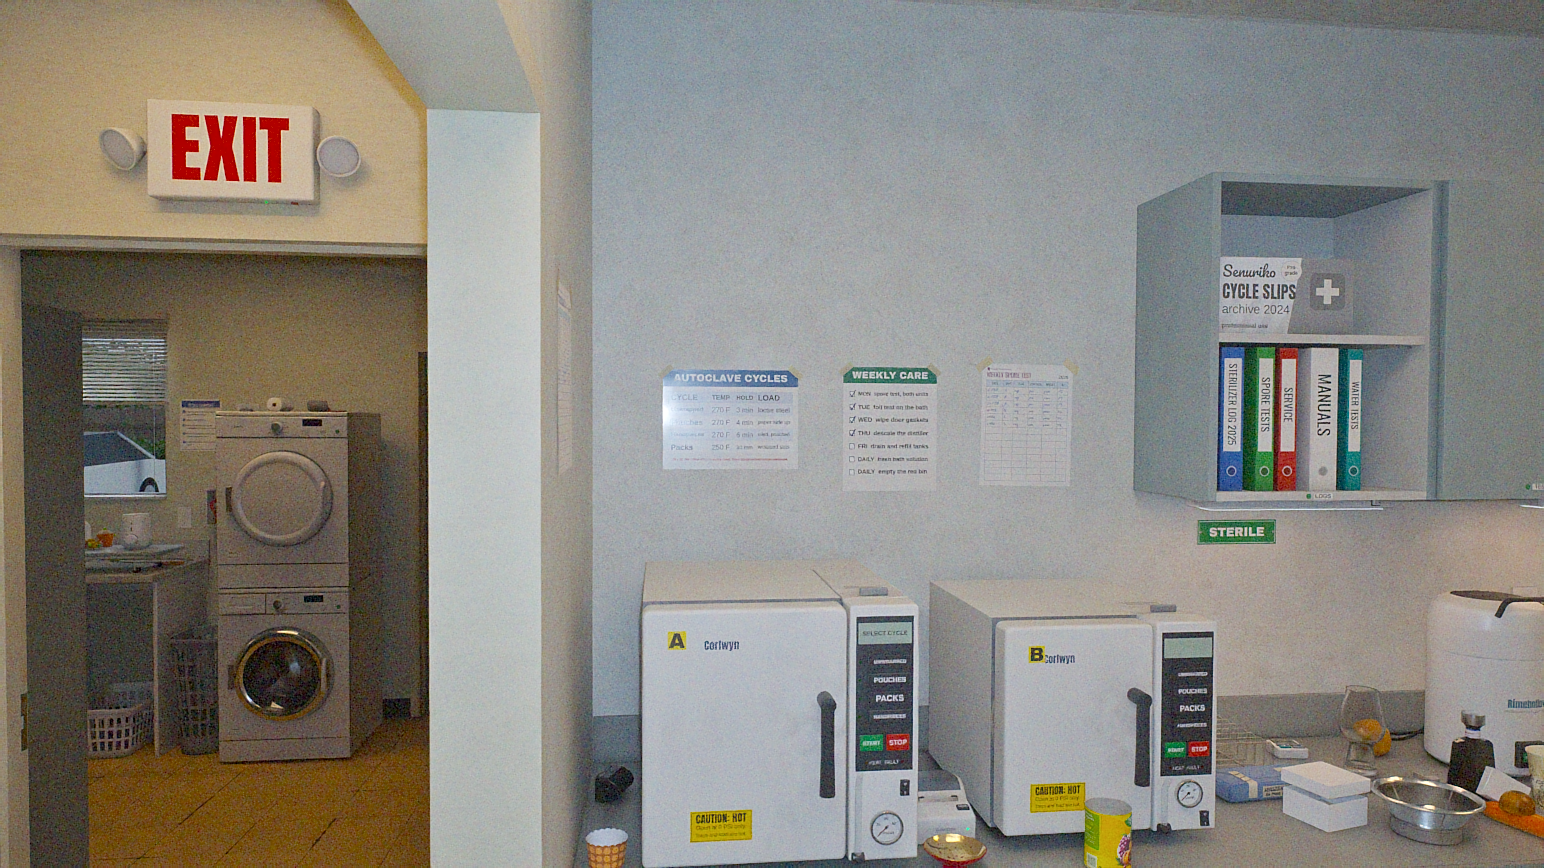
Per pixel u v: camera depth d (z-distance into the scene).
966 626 1.906
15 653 2.088
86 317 5.189
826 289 2.210
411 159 2.095
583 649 1.902
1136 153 2.291
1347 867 1.667
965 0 2.210
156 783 4.489
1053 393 2.280
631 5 2.142
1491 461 2.047
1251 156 2.325
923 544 2.253
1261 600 2.358
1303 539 2.367
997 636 1.732
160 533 5.335
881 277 2.225
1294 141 2.338
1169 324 2.145
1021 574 2.283
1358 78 2.353
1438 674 2.168
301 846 3.835
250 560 4.717
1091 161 2.278
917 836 1.741
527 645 1.208
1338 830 1.819
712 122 2.170
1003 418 2.267
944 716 2.052
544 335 1.241
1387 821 1.861
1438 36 2.376
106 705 5.187
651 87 2.152
